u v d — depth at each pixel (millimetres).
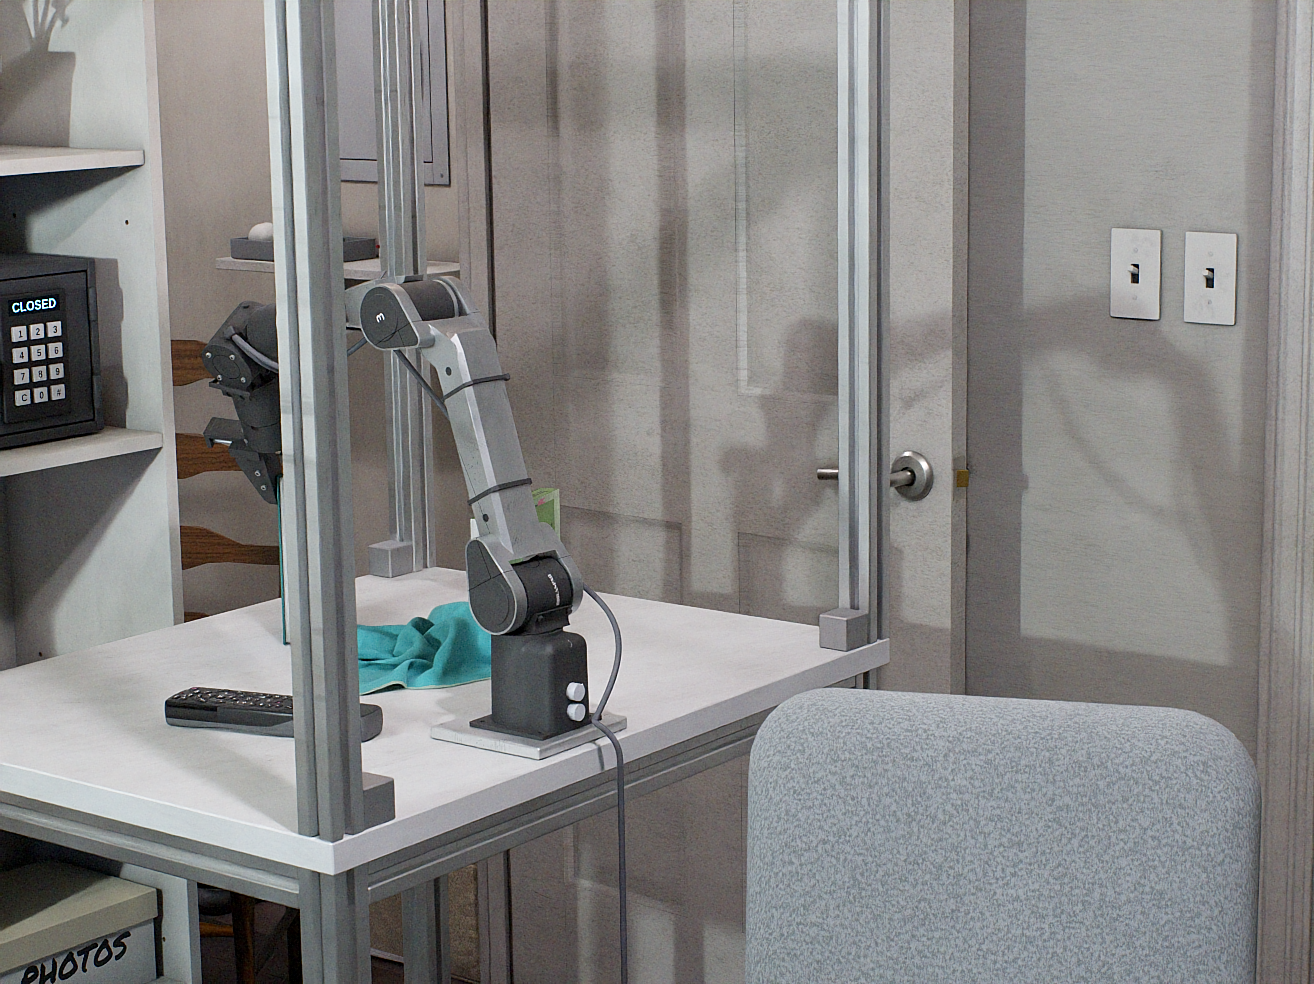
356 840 2224
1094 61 3432
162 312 3039
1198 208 3373
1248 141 3317
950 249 3409
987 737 2173
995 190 3552
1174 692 3501
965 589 3679
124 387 3091
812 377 3588
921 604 3523
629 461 3819
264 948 4073
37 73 3101
